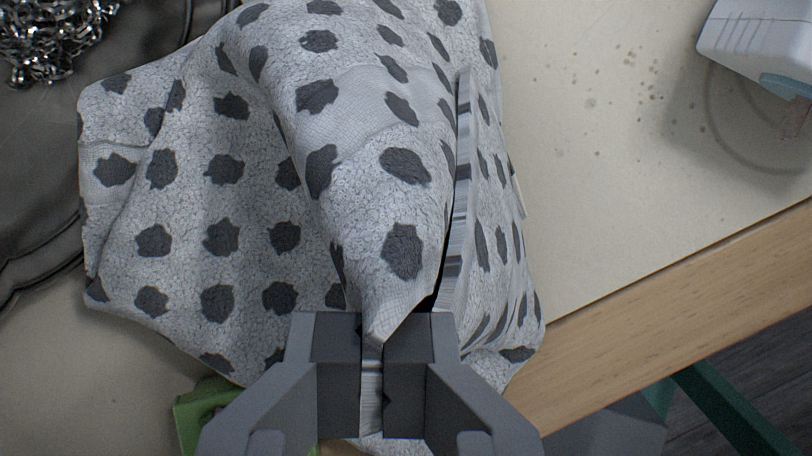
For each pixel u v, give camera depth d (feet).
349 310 0.549
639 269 1.034
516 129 1.022
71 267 0.918
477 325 0.622
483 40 0.970
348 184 0.561
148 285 0.843
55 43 0.936
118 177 0.865
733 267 1.042
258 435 0.387
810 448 3.615
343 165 0.575
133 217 0.829
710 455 3.584
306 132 0.618
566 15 1.025
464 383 0.430
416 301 0.488
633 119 1.032
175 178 0.833
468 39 0.951
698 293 1.039
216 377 0.985
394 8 0.878
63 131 0.971
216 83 0.849
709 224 1.039
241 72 0.804
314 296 0.904
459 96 0.820
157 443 0.994
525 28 1.022
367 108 0.629
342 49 0.706
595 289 1.030
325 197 0.566
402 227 0.522
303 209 0.886
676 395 3.572
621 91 1.030
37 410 0.984
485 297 0.644
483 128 0.821
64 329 0.986
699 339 1.040
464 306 0.587
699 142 1.038
